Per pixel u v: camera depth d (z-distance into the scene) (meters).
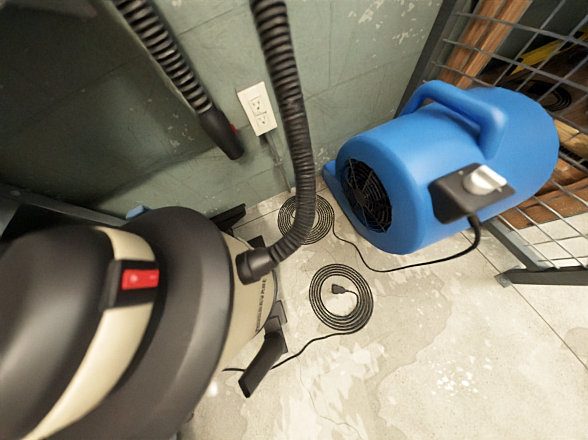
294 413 0.435
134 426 0.159
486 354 0.402
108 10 0.208
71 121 0.291
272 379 0.481
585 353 0.355
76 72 0.243
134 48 0.248
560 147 0.363
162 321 0.198
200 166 0.494
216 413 0.470
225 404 0.476
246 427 0.441
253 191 0.706
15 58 0.205
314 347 0.496
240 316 0.278
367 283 0.538
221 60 0.303
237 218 0.541
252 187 0.679
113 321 0.150
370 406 0.409
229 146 0.389
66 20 0.199
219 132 0.348
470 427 0.352
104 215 0.474
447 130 0.263
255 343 0.535
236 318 0.263
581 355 0.355
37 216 0.422
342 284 0.559
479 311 0.445
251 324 0.339
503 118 0.211
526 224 0.438
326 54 0.358
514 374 0.373
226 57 0.302
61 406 0.119
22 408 0.101
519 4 0.309
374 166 0.315
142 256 0.205
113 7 0.207
